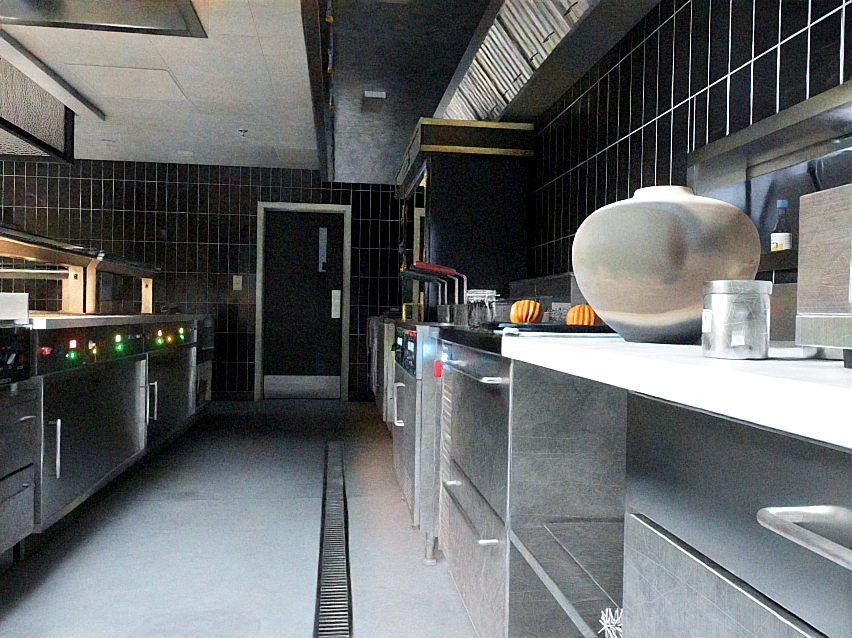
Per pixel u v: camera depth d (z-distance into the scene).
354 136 5.372
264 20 3.344
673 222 1.035
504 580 1.414
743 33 1.747
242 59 3.871
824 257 0.625
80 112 4.832
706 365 0.633
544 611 1.392
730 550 0.614
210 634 1.914
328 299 6.994
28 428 2.350
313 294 6.973
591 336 1.426
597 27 2.405
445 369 2.216
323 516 3.034
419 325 2.438
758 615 0.572
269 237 6.907
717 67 1.865
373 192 6.935
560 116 3.184
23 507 2.322
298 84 4.280
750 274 1.076
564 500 1.394
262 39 3.580
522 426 1.381
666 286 1.047
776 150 1.758
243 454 4.302
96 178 6.580
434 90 4.314
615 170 2.540
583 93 2.891
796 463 0.528
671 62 2.125
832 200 0.616
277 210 6.887
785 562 0.539
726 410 0.573
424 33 3.438
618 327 1.158
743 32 1.747
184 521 2.925
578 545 1.241
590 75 2.811
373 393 6.962
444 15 3.226
